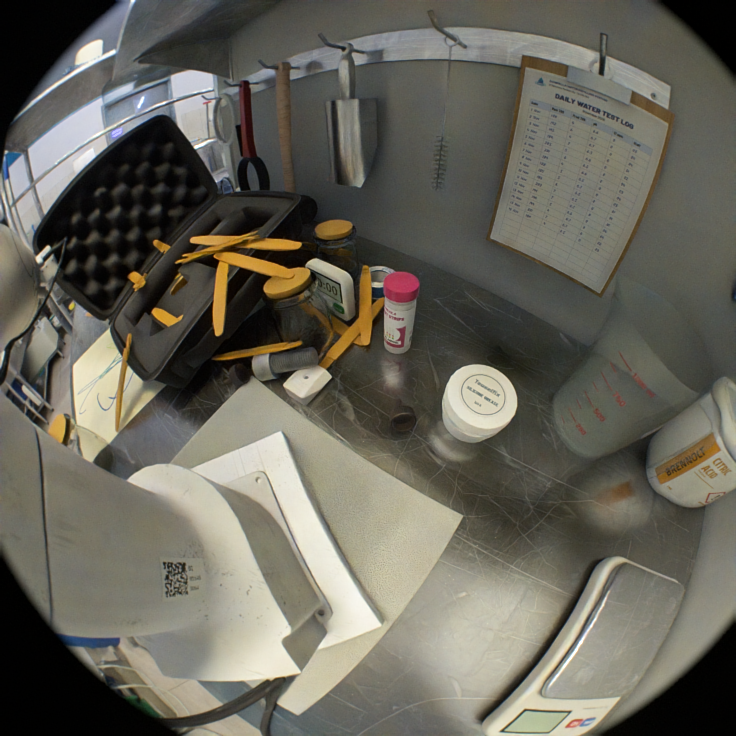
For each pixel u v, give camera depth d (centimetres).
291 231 30.8
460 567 16.1
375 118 27.3
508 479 20.8
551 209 21.3
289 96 29.0
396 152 31.5
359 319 31.2
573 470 20.8
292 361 24.8
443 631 12.4
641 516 16.1
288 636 7.3
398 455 22.4
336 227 31.7
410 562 16.3
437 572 15.9
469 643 11.4
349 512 18.8
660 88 6.3
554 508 18.6
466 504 19.6
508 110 19.5
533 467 21.4
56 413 88.5
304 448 22.2
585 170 16.6
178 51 18.0
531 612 12.5
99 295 23.6
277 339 30.5
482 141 24.0
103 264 23.2
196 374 26.7
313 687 7.9
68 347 129.7
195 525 9.2
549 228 22.7
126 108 197.8
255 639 6.3
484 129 22.8
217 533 9.7
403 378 27.6
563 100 13.2
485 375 22.6
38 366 91.7
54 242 13.9
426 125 26.3
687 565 9.4
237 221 32.1
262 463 19.4
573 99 12.6
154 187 26.8
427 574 15.6
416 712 6.4
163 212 28.6
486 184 27.6
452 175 29.5
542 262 25.7
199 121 191.2
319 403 25.4
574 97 12.4
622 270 22.5
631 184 14.2
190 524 8.8
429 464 21.9
